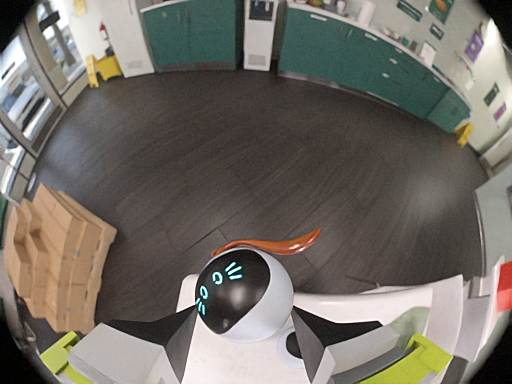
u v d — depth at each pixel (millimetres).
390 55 1145
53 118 1321
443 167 1473
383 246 1009
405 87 1410
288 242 129
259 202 1104
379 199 1174
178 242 955
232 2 1017
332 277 918
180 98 1519
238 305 75
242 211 1071
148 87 1627
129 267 842
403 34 1109
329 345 51
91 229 707
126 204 1020
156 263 882
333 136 1411
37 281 283
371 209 1132
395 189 1229
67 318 369
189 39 1381
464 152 1859
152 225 981
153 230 968
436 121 1746
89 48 1376
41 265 351
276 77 1769
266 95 1588
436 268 904
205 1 985
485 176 1764
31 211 438
